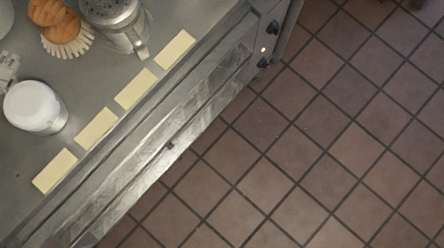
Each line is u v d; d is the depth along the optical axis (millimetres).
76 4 599
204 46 842
